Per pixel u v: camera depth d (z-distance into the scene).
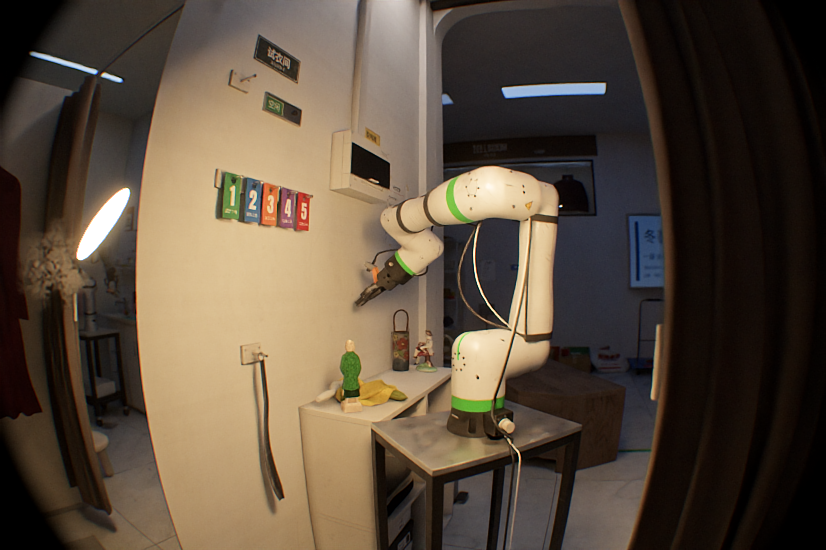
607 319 5.344
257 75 1.010
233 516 0.881
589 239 5.456
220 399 0.910
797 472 0.342
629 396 3.702
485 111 4.946
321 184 1.350
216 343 0.915
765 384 0.421
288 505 1.109
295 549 1.101
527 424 1.018
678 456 0.468
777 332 0.410
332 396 1.277
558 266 5.613
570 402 2.226
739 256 0.432
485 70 3.825
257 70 1.007
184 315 0.822
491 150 5.941
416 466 0.829
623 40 2.883
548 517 1.731
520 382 2.628
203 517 0.782
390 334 1.852
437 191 1.079
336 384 1.321
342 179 1.374
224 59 0.880
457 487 1.994
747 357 0.418
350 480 1.142
